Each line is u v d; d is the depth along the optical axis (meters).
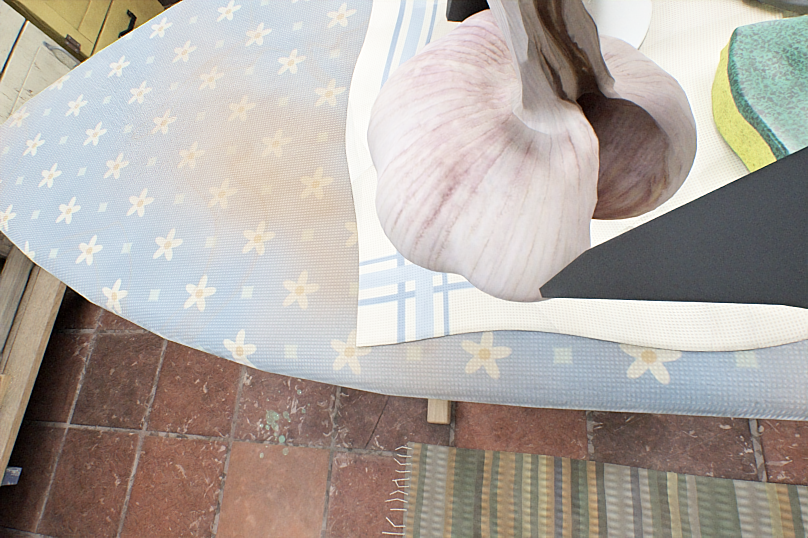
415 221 0.072
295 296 0.250
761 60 0.189
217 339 0.257
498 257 0.069
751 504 0.839
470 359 0.209
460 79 0.070
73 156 0.355
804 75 0.182
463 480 0.997
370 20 0.305
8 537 1.308
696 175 0.207
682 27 0.234
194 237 0.287
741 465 0.865
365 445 1.091
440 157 0.067
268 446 1.165
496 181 0.066
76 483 1.300
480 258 0.071
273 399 1.206
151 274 0.287
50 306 1.290
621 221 0.210
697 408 0.183
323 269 0.250
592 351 0.195
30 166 0.368
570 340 0.199
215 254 0.277
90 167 0.343
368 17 0.308
